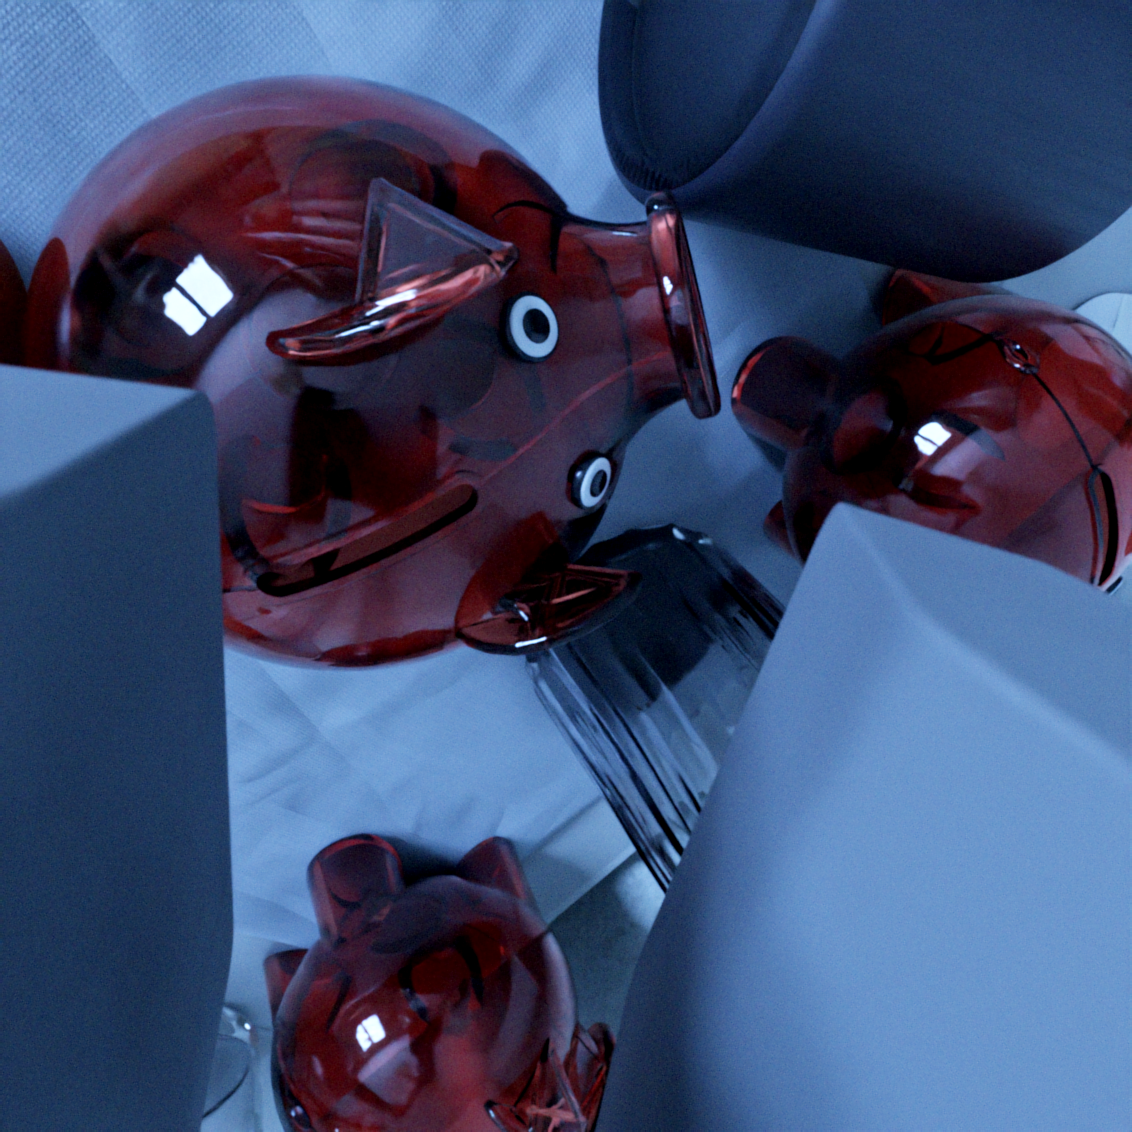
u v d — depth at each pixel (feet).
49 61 0.450
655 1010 0.203
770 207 0.463
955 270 0.574
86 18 0.447
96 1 0.445
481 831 0.972
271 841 0.838
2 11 0.432
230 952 0.252
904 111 0.408
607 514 0.791
